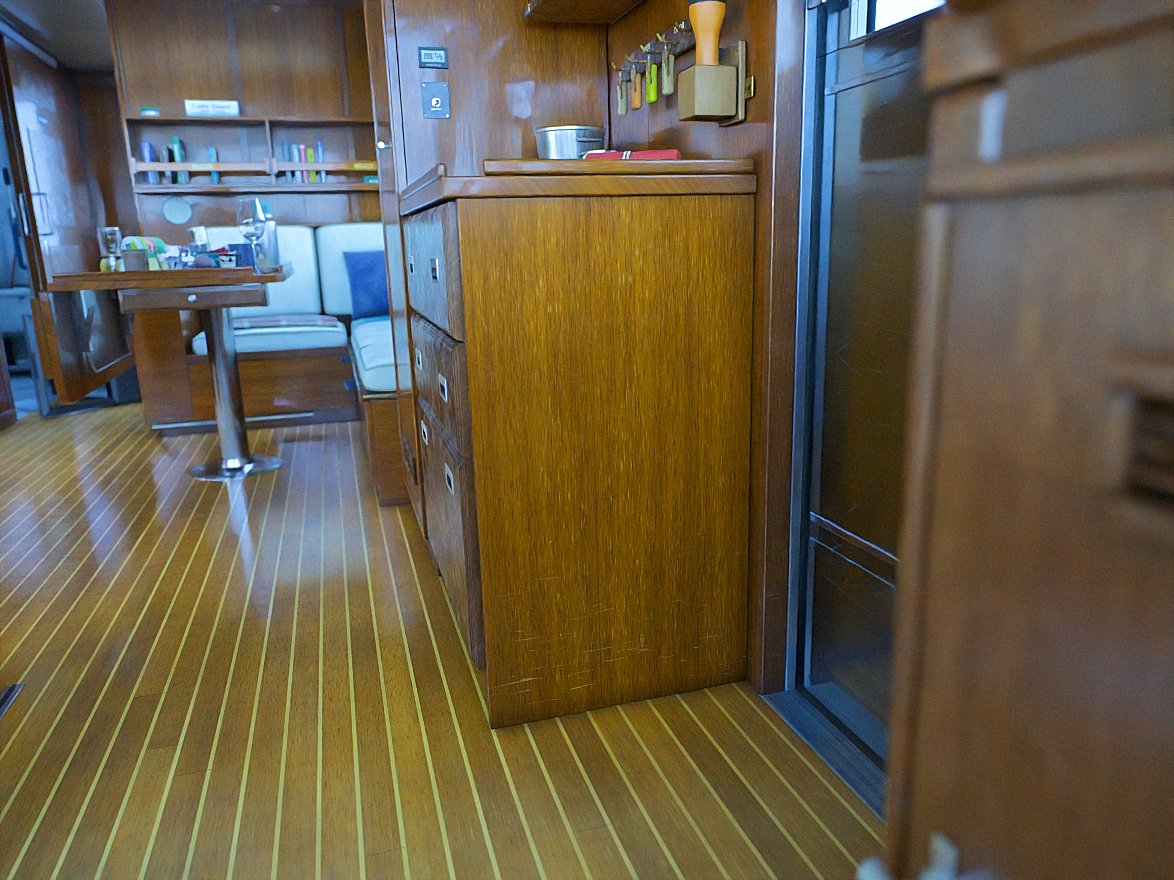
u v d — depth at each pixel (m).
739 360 1.400
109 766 1.346
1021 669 0.343
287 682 1.591
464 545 1.367
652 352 1.351
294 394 3.828
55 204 5.003
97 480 3.053
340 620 1.848
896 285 1.144
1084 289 0.297
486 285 1.250
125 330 3.217
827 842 1.131
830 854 1.109
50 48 5.186
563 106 1.935
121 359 3.058
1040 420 0.322
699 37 1.330
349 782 1.288
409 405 2.156
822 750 1.326
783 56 1.243
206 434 3.768
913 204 1.095
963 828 0.387
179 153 3.864
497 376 1.285
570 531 1.378
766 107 1.287
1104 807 0.311
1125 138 0.300
